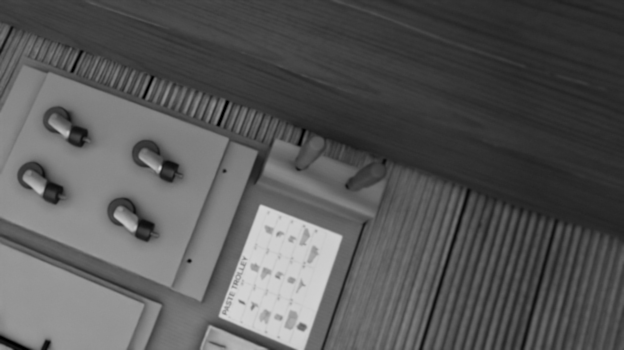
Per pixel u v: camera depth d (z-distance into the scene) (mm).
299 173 1037
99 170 1085
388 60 826
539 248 1057
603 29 623
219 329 1032
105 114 1110
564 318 1023
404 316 1042
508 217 1073
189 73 1100
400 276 1058
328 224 1083
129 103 1111
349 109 1000
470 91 816
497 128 862
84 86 1125
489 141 896
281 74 988
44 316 1045
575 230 1058
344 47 838
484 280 1047
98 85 1176
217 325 1055
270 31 871
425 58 794
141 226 1022
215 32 926
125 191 1073
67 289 1053
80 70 1195
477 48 715
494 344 1024
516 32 671
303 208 1092
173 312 1065
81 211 1070
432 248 1069
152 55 1097
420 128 967
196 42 1004
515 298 1040
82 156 1094
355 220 1065
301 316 1048
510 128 851
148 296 1074
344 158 1114
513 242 1060
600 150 817
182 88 1172
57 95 1125
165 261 1039
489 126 865
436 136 969
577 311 1025
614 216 968
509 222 1069
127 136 1097
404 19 720
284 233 1084
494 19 667
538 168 937
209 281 1073
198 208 1057
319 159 1040
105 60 1192
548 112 792
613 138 787
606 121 765
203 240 1059
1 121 1137
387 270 1065
